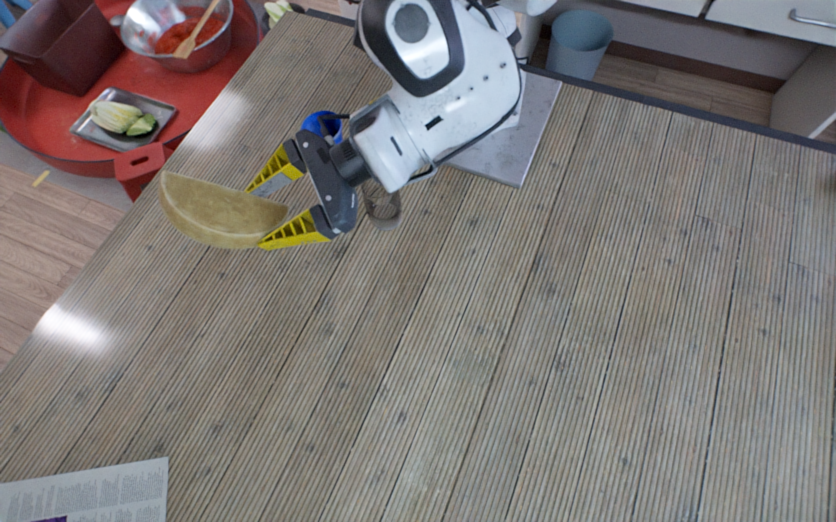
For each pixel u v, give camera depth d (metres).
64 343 0.803
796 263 0.803
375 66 1.055
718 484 0.664
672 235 0.837
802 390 0.713
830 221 0.834
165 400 0.753
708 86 1.952
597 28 1.814
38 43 2.072
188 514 0.680
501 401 0.727
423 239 0.858
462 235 0.857
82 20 1.976
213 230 0.461
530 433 0.705
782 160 0.895
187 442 0.723
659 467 0.677
